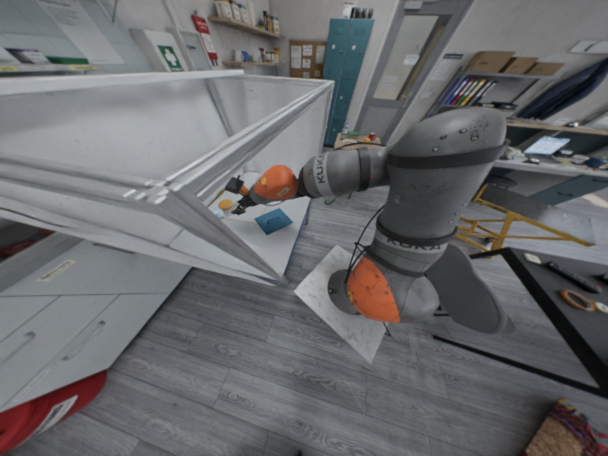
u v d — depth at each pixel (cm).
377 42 205.6
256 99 67.9
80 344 66.1
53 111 32.7
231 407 78.1
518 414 80.2
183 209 8.0
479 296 53.5
